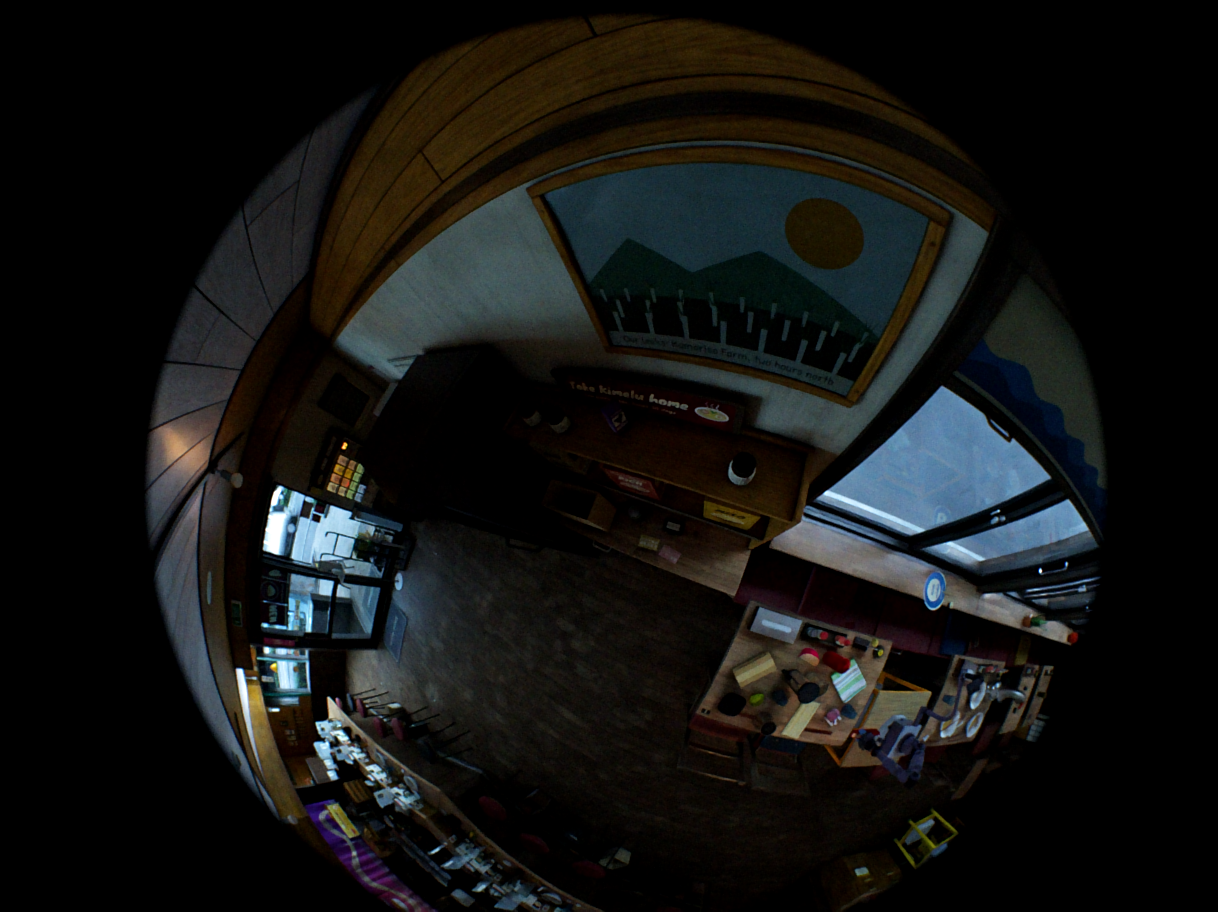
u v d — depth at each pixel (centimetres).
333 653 247.8
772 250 21.8
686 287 33.8
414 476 62.7
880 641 88.2
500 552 246.1
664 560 118.6
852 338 26.8
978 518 38.0
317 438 157.7
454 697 205.0
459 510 83.4
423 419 66.8
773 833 78.7
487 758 171.6
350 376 174.0
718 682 109.1
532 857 73.1
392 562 274.4
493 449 88.8
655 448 70.6
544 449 93.3
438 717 199.4
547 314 52.0
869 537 91.4
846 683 86.1
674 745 150.0
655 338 48.2
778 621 106.5
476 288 47.2
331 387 156.5
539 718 181.6
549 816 132.9
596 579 214.0
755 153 10.0
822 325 28.2
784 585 138.9
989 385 12.0
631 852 98.8
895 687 108.8
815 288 23.5
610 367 65.0
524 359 75.4
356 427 201.3
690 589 192.9
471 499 85.9
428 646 233.7
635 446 72.3
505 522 105.8
